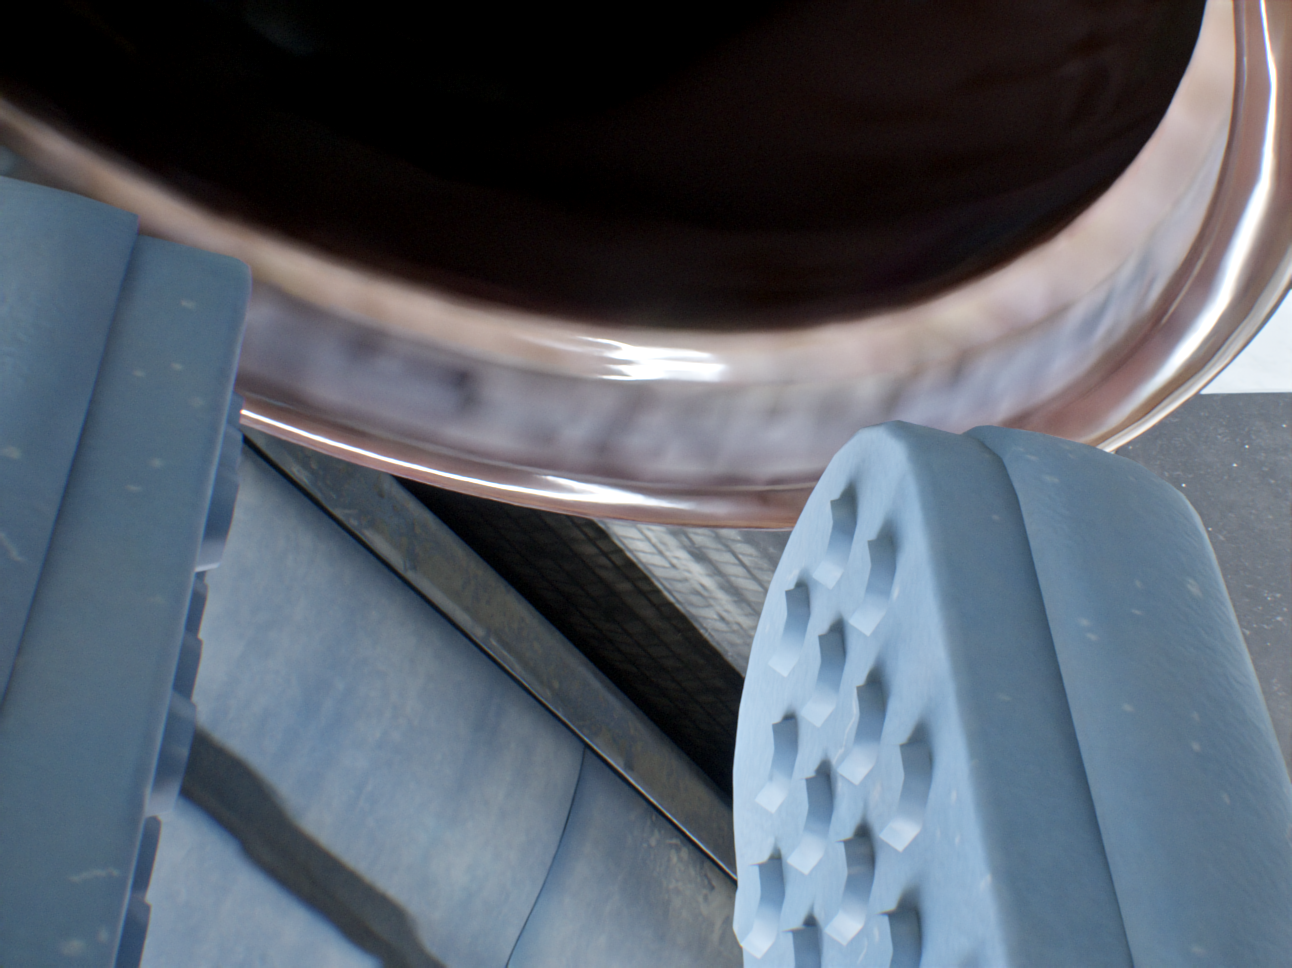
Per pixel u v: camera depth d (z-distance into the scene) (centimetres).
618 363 19.9
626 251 20.9
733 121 23.4
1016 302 17.1
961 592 6.2
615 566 274.6
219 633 204.3
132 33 21.1
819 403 18.7
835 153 22.6
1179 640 6.3
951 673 5.9
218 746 204.3
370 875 220.4
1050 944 5.2
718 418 19.3
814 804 6.6
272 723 209.7
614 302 20.2
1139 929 5.3
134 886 5.2
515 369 20.3
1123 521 6.6
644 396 19.8
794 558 7.5
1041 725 5.8
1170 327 14.5
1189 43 20.7
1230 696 6.2
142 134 20.4
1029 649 6.1
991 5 23.3
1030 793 5.6
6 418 5.2
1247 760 6.0
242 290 6.1
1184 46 20.7
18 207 5.9
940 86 22.8
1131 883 5.5
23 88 19.9
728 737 312.3
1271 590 227.6
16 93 19.8
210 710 203.7
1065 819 5.6
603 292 20.4
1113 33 21.8
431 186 21.5
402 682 223.6
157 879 195.7
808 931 6.4
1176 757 5.8
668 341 19.6
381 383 20.2
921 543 6.4
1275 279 13.7
